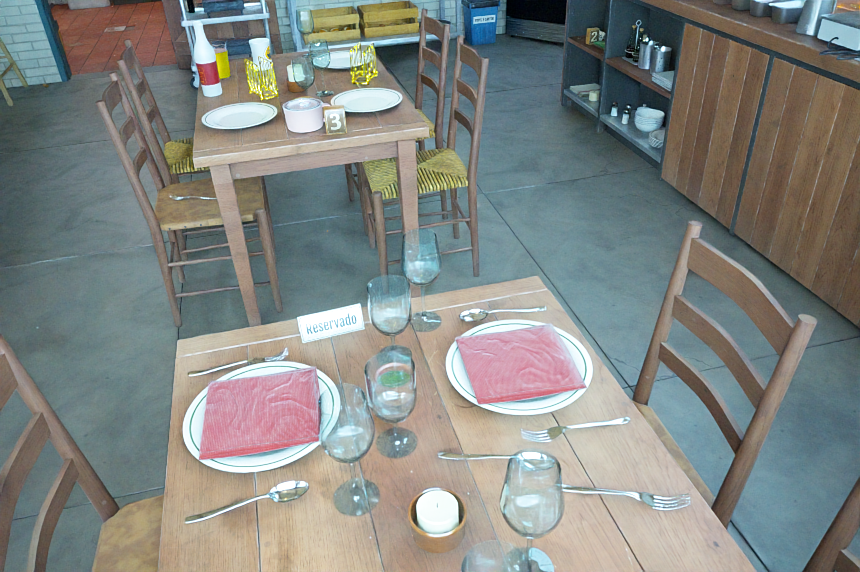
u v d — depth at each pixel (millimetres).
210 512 1044
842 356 2414
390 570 953
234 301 2868
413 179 2518
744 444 1254
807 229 2674
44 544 1177
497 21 6330
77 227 3492
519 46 6009
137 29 7222
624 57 3973
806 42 2516
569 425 1168
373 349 1364
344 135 2346
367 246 3203
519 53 5825
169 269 2596
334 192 3705
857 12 2490
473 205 2748
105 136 4578
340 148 2341
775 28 2699
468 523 1013
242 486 1089
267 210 2960
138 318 2795
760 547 1799
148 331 2717
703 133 3212
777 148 2757
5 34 5420
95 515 1978
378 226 2680
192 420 1187
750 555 1781
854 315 2520
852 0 3040
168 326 2740
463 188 3678
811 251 2673
